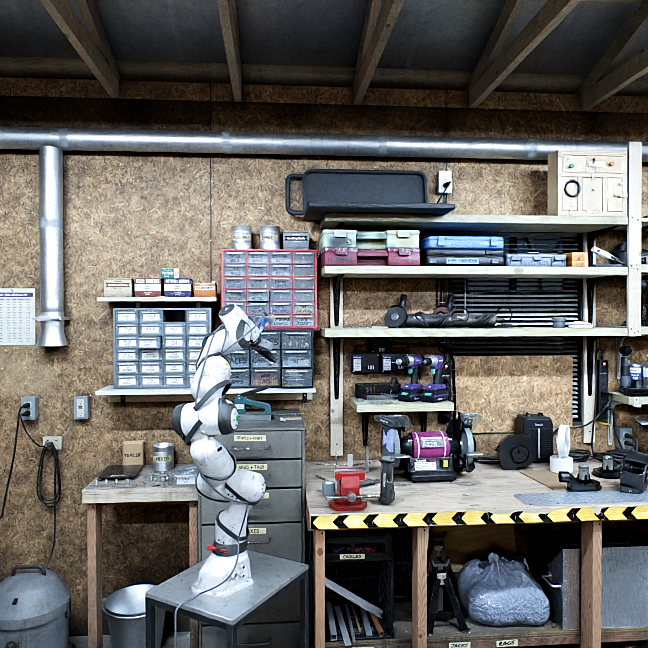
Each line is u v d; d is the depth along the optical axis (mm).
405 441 2658
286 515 2440
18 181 2874
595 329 2803
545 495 2420
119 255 2918
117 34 2729
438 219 2735
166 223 2934
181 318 2942
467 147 2927
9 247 2875
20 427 2889
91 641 2546
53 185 2773
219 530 2036
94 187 2904
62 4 2120
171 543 2955
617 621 2433
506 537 3026
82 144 2788
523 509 2265
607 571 2427
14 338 2877
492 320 2775
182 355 2787
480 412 3065
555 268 2784
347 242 2696
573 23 2736
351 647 2340
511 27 2587
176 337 2771
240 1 2568
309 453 3006
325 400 3009
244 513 2038
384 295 3028
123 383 2766
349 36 2779
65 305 2899
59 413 2903
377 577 2623
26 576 2574
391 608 2358
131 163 2917
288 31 2740
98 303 2912
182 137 2812
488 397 3067
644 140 3132
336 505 2249
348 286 3012
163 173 2930
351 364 2978
